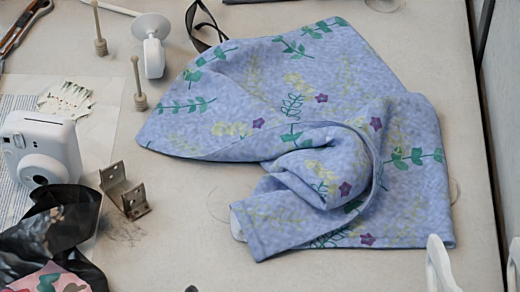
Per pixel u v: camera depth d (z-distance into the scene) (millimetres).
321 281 1360
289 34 1659
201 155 1486
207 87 1580
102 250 1392
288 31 1691
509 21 1458
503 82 1486
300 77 1609
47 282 1338
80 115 1555
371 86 1596
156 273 1367
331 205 1388
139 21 1629
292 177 1417
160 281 1359
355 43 1662
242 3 1738
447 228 1398
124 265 1376
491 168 1553
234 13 1721
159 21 1632
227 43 1606
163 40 1675
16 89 1598
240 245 1399
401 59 1647
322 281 1360
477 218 1431
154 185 1469
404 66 1636
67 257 1381
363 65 1628
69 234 1355
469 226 1422
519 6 1396
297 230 1393
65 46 1665
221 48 1604
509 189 1420
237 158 1483
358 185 1410
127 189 1457
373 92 1588
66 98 1577
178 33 1687
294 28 1696
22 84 1605
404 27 1699
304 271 1370
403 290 1351
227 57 1595
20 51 1657
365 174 1416
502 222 1458
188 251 1392
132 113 1565
